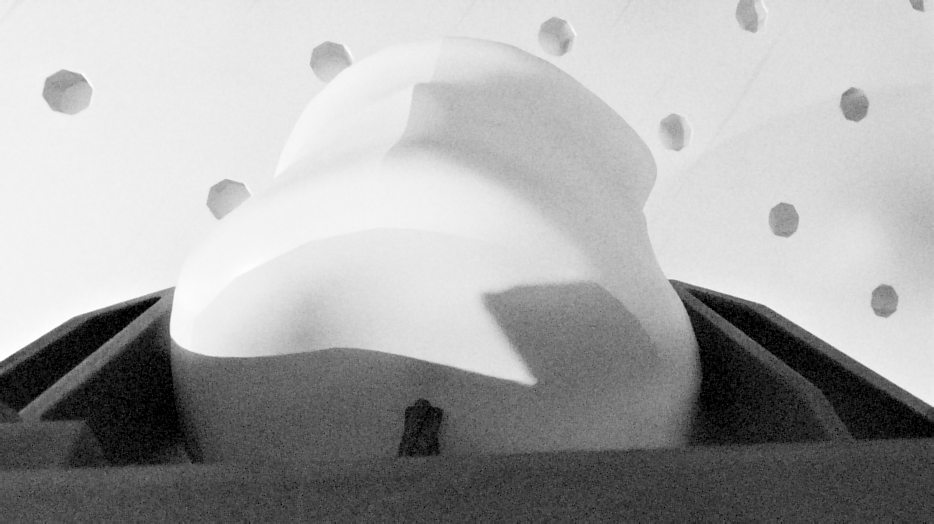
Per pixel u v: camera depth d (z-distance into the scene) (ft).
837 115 0.728
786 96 0.714
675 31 0.684
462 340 0.228
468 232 0.189
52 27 0.557
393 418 0.277
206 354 0.230
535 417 0.265
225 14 0.587
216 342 0.221
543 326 0.219
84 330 0.263
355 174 0.199
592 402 0.258
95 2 0.564
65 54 0.559
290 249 0.198
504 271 0.199
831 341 0.728
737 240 0.702
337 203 0.196
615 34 0.670
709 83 0.693
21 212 0.553
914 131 0.751
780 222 0.749
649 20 0.678
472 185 0.190
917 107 0.751
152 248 0.575
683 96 0.687
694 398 0.257
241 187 0.629
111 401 0.226
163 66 0.576
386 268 0.202
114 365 0.228
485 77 0.343
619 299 0.218
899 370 0.748
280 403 0.259
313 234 0.196
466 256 0.195
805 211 0.720
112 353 0.227
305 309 0.212
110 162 0.568
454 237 0.190
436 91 0.292
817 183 0.723
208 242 0.217
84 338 0.265
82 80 0.593
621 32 0.671
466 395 0.264
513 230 0.191
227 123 0.588
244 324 0.214
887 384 0.251
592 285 0.209
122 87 0.569
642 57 0.676
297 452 0.279
